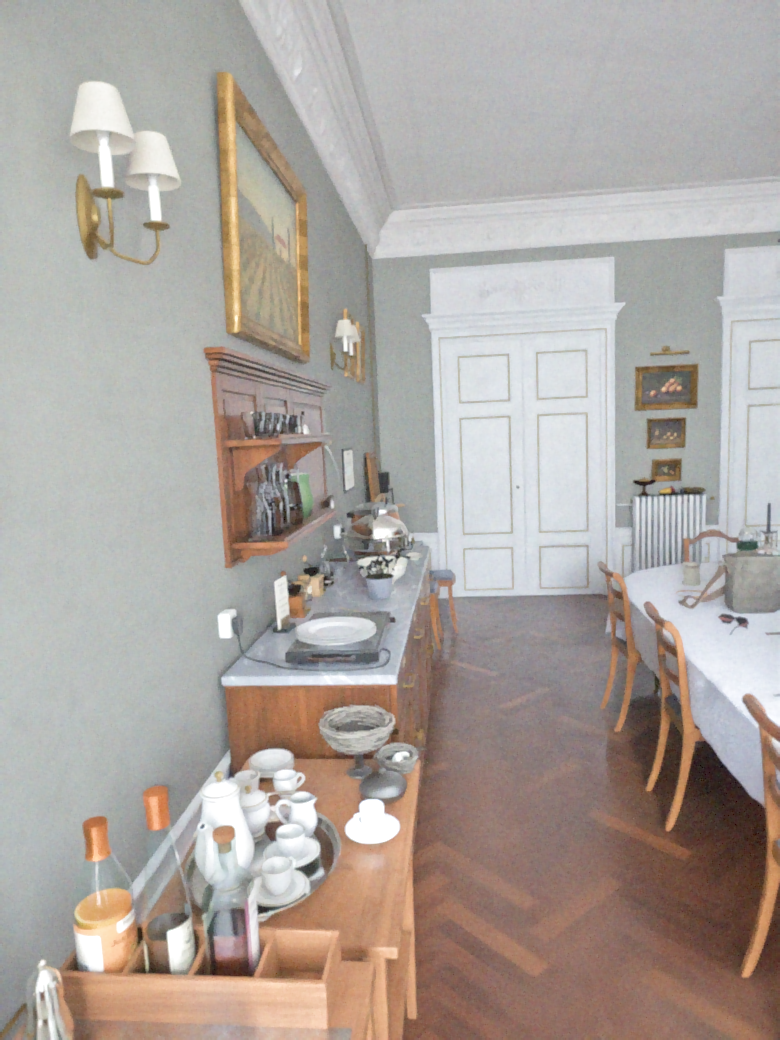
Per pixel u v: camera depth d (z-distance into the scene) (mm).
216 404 2305
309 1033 1025
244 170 2622
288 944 1139
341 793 1847
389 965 1898
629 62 4090
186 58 2166
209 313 2301
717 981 2156
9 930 1221
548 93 4428
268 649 2480
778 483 6794
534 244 6682
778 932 2350
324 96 4006
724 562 3460
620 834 2948
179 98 2100
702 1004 2074
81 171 1533
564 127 4945
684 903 2511
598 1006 2083
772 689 2480
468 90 4343
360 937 1316
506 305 6794
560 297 6737
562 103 4574
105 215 1633
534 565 7123
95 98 1356
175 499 1984
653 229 6559
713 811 3090
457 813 3164
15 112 1306
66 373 1450
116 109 1374
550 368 6852
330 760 2037
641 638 3636
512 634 5858
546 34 3759
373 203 6028
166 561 1911
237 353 2357
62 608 1411
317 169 4223
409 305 6895
